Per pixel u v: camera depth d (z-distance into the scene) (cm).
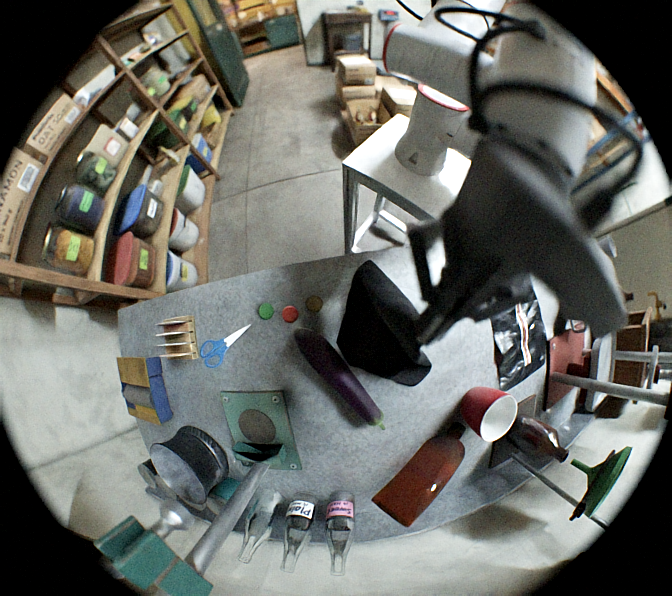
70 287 25.7
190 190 104.7
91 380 42.3
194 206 118.7
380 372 31.8
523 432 23.0
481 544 10.2
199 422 33.5
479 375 31.3
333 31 97.3
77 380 33.5
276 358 34.0
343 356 33.4
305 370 33.5
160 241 79.4
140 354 36.0
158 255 78.5
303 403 32.9
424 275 13.3
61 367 25.7
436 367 32.2
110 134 30.6
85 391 36.4
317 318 34.3
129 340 36.7
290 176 131.3
